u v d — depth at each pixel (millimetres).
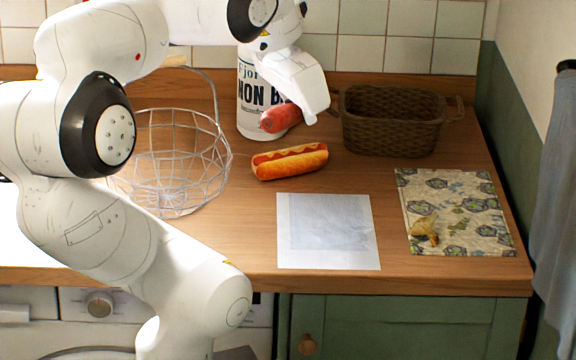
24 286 1843
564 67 1498
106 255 1274
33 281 1731
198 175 1987
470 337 1809
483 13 2171
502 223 1865
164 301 1406
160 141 2097
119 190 1932
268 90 2047
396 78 2238
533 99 1891
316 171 2013
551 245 1471
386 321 1780
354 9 2167
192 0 1497
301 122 2185
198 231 1823
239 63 2054
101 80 1193
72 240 1230
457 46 2209
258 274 1724
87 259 1264
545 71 1815
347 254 1776
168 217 1852
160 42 1309
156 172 1970
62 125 1152
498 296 1759
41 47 1226
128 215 1296
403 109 2149
